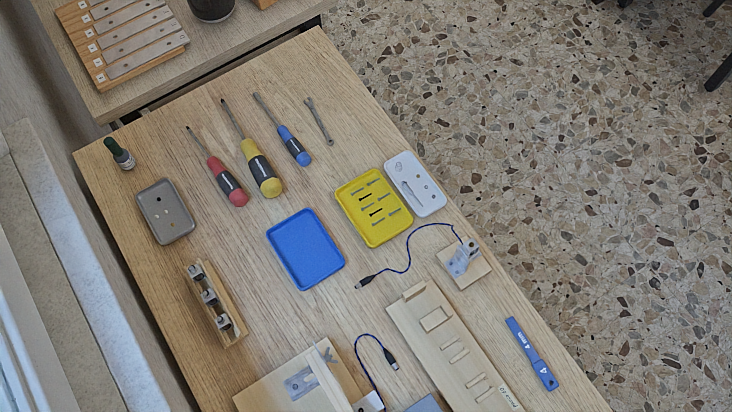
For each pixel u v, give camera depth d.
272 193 0.904
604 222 1.749
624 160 1.824
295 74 1.013
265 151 0.958
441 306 0.819
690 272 1.686
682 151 1.830
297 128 0.973
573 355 1.607
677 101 1.898
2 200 0.692
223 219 0.915
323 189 0.930
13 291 0.576
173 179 0.943
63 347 0.625
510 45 1.996
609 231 1.738
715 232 1.729
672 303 1.654
